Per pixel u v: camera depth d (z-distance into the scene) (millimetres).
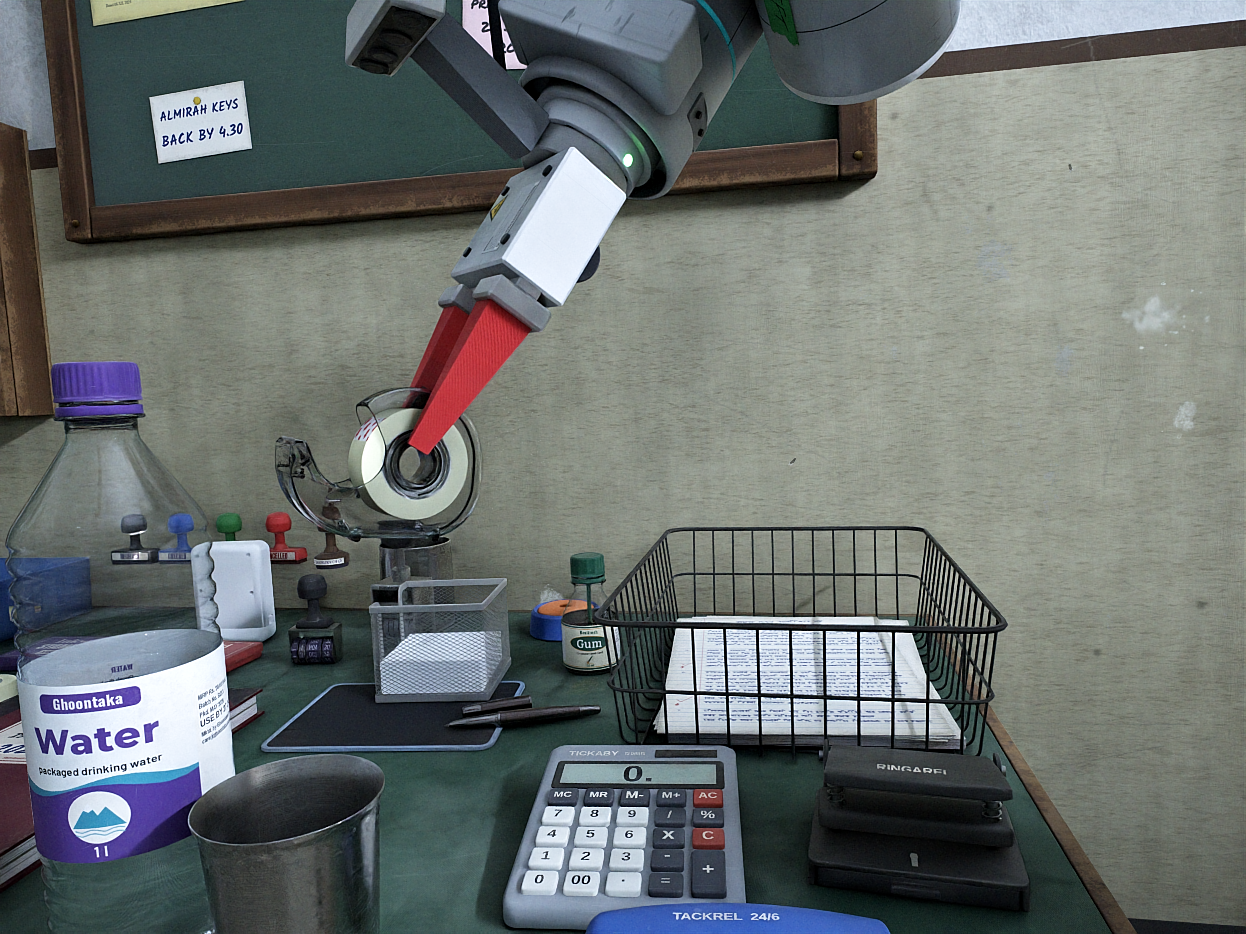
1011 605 921
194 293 1060
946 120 881
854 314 919
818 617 878
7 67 1075
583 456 991
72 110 1034
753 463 956
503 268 399
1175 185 849
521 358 992
